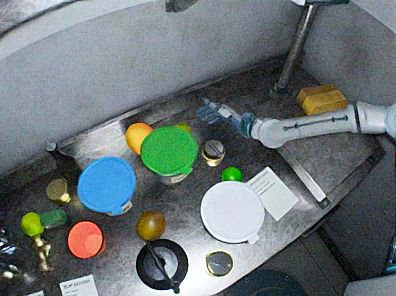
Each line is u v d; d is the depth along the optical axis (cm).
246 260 56.7
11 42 35.5
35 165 61.9
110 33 48.2
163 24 53.8
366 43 65.6
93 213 61.6
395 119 37.7
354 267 117.0
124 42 52.2
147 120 75.7
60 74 48.9
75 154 68.9
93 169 57.0
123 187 54.8
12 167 60.0
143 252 52.0
